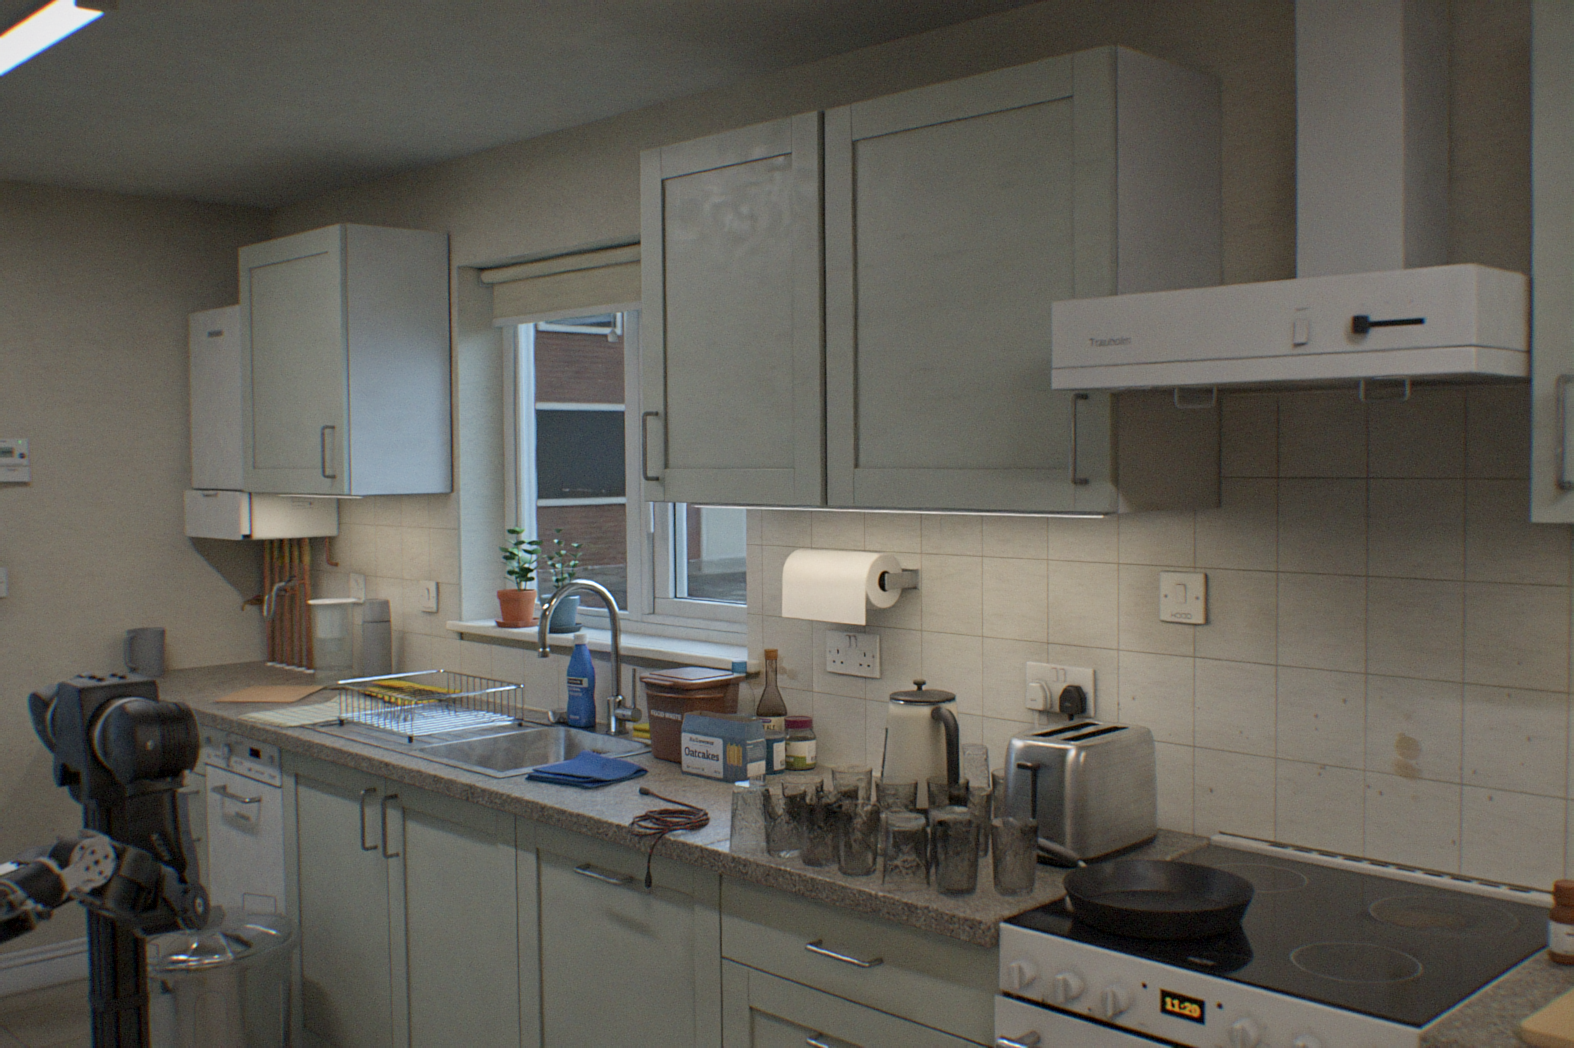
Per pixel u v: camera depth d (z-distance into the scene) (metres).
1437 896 2.184
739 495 2.867
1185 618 2.553
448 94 3.395
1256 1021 1.836
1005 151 2.418
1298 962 1.910
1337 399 2.358
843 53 3.084
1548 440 1.839
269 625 4.806
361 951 3.465
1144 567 2.617
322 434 3.945
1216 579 2.519
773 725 3.184
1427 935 2.009
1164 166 2.375
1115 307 2.089
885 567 2.941
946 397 2.522
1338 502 2.363
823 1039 2.407
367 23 2.828
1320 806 2.400
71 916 4.507
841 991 2.365
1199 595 2.533
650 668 3.581
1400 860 2.309
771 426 2.809
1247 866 2.365
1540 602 2.150
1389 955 1.932
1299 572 2.413
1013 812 2.421
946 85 2.490
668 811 2.745
